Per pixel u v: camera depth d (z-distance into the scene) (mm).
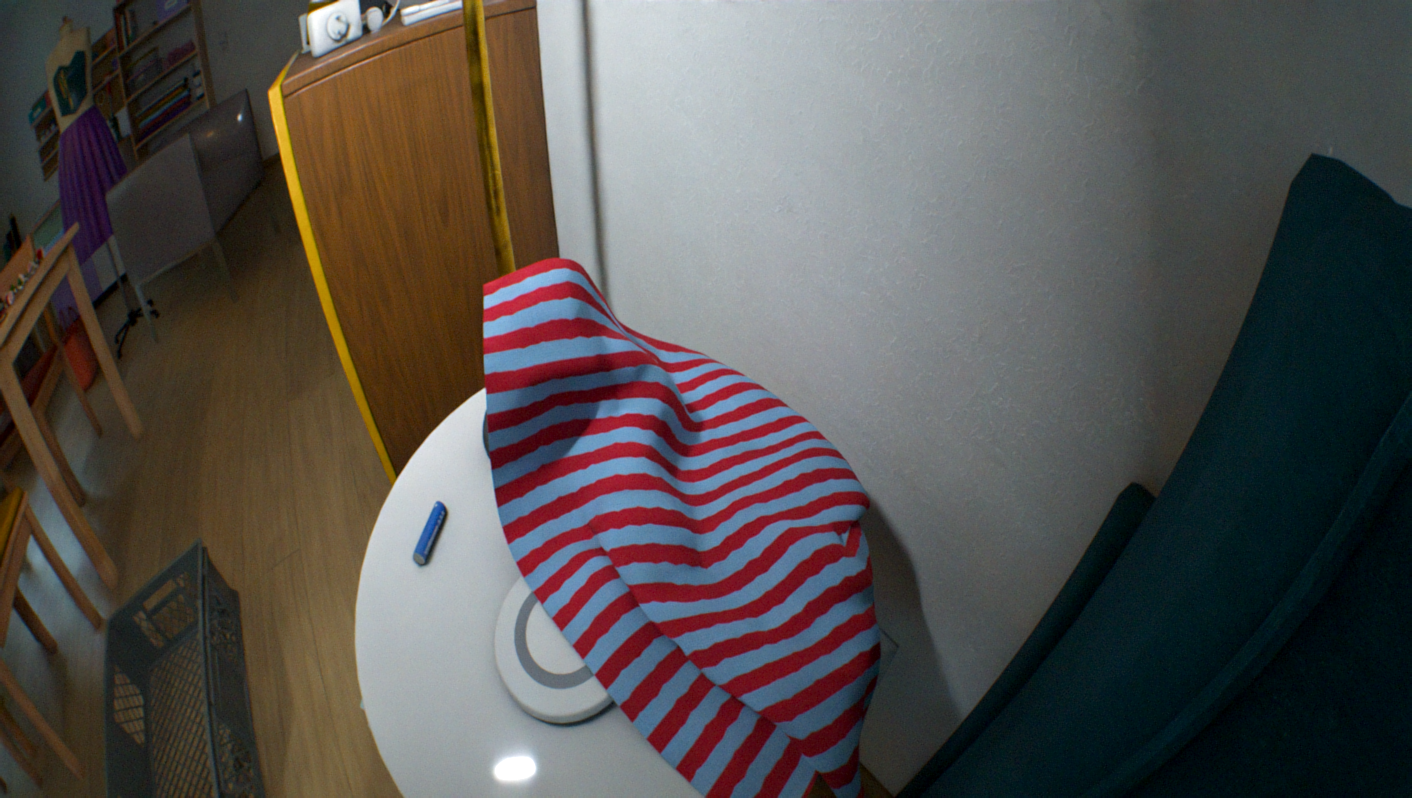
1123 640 134
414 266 681
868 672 304
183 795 468
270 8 2513
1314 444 55
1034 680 262
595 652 287
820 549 324
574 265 362
